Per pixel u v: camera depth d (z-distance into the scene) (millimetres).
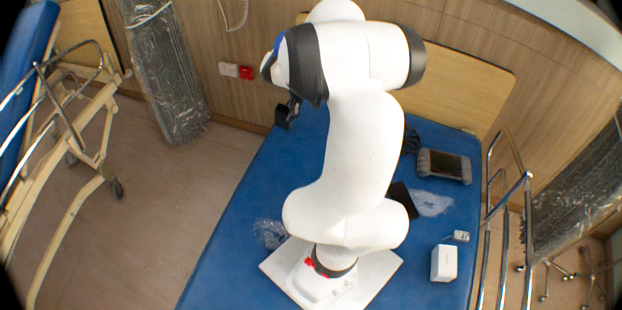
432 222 986
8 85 766
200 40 1617
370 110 366
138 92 2283
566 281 1459
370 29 376
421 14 1102
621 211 1317
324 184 486
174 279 1492
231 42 1564
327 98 392
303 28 366
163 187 1853
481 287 862
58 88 1578
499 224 1767
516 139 1379
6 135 736
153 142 2080
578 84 965
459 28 1079
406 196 1037
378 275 856
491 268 1581
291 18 1334
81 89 1107
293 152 1142
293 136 1189
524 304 562
